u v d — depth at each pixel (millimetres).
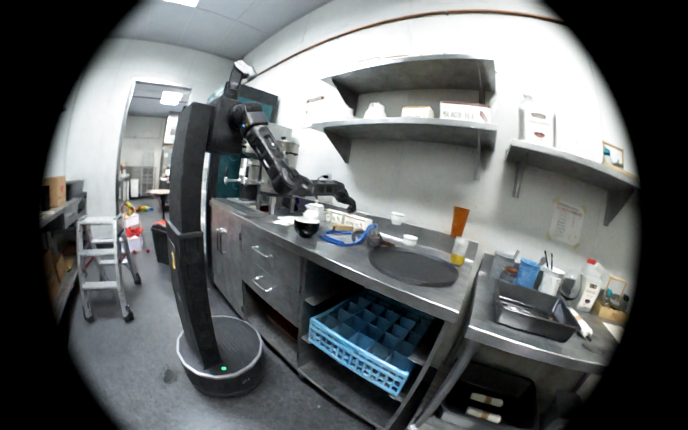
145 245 2245
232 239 1293
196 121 554
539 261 648
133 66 1343
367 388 910
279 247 938
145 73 1556
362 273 641
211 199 1532
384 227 1224
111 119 1412
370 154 1281
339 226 1139
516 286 582
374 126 965
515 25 535
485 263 873
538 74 565
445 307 480
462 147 930
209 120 594
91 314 717
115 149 1616
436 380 854
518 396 598
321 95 1502
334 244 900
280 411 798
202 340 718
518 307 537
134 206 4180
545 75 538
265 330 1257
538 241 715
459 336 914
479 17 662
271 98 1760
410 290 560
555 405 341
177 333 1100
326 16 1399
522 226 769
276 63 1856
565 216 610
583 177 479
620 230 366
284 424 722
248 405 781
